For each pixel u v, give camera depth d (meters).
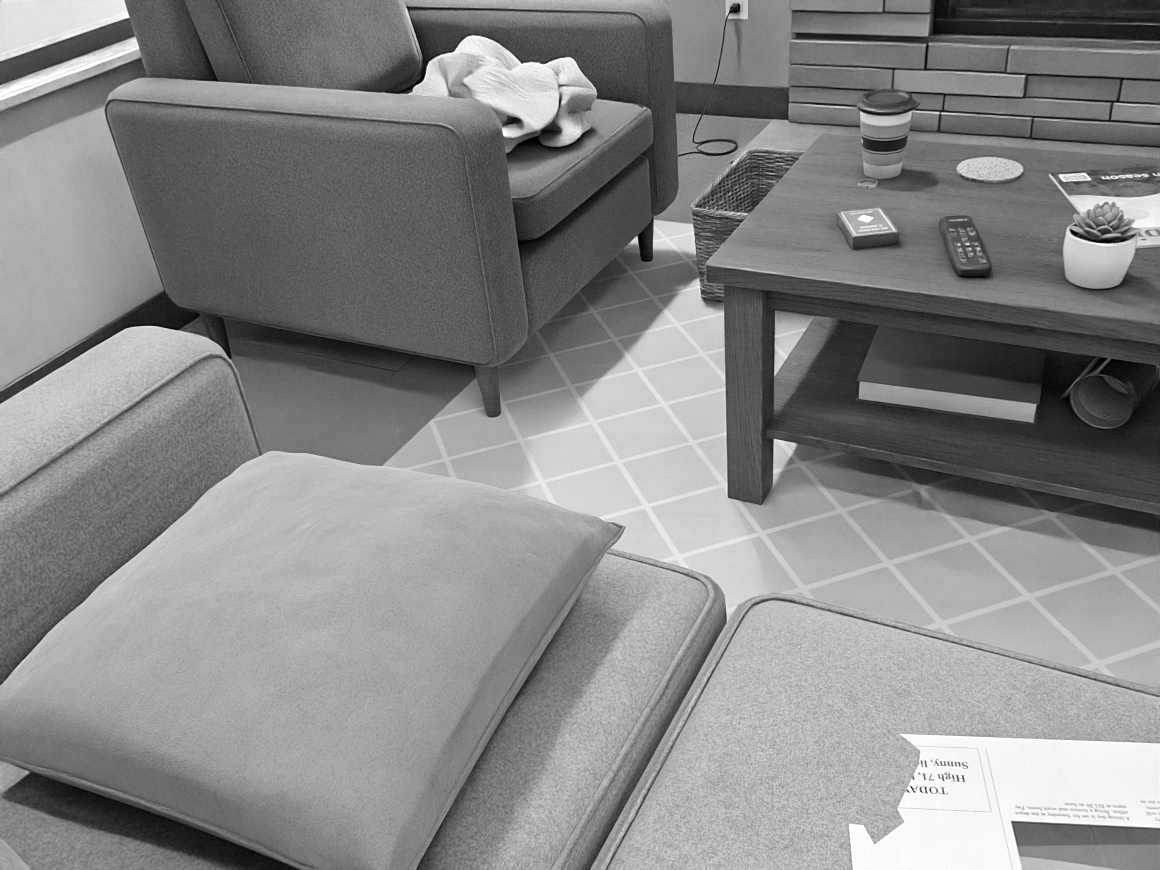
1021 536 1.652
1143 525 1.647
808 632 0.941
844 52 2.751
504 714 0.883
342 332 2.058
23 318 2.168
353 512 0.912
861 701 0.854
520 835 0.800
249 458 1.207
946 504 1.731
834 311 1.539
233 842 0.774
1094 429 1.624
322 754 0.731
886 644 0.920
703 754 0.837
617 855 0.792
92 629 0.839
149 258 2.415
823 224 1.623
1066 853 0.731
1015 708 0.850
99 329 2.329
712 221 2.248
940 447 1.622
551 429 2.016
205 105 1.921
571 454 1.943
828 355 1.871
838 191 1.721
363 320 2.005
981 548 1.638
